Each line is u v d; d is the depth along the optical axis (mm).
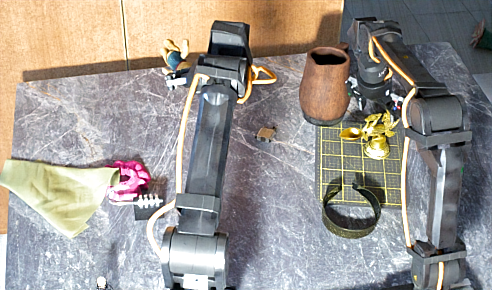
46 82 1959
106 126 1824
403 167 1250
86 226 1572
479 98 1932
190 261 937
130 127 1822
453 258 1243
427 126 1170
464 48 3526
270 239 1555
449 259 1242
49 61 2089
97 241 1543
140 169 1688
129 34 2081
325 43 2227
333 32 2205
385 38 1363
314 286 1463
